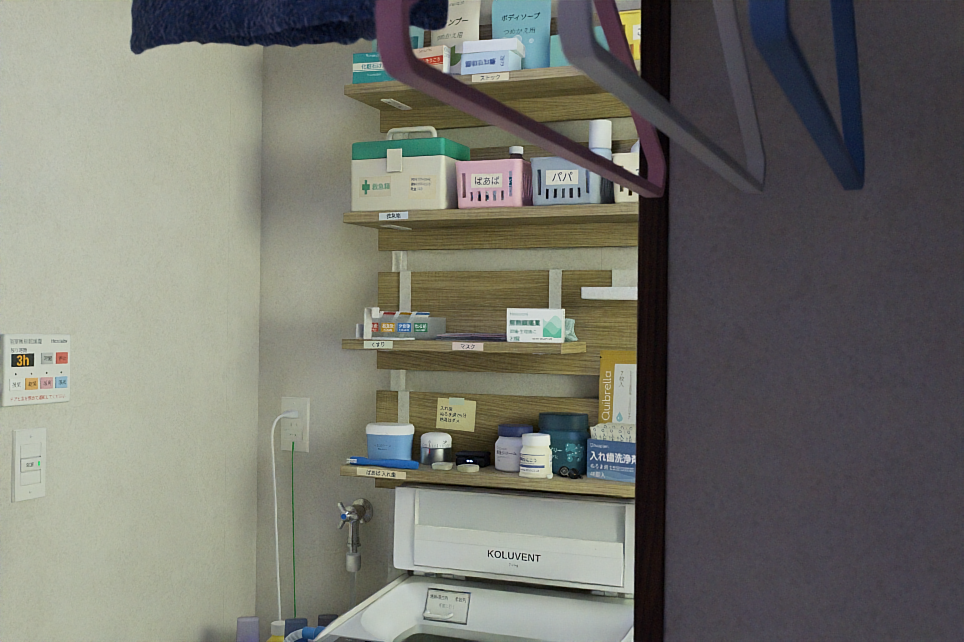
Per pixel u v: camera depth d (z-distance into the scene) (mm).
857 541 740
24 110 1826
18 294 1818
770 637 762
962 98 718
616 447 1986
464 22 2163
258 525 2463
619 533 2017
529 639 2078
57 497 1904
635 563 796
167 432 2176
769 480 763
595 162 579
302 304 2424
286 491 2435
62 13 1904
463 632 2132
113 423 2032
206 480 2294
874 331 737
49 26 1876
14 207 1809
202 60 2268
